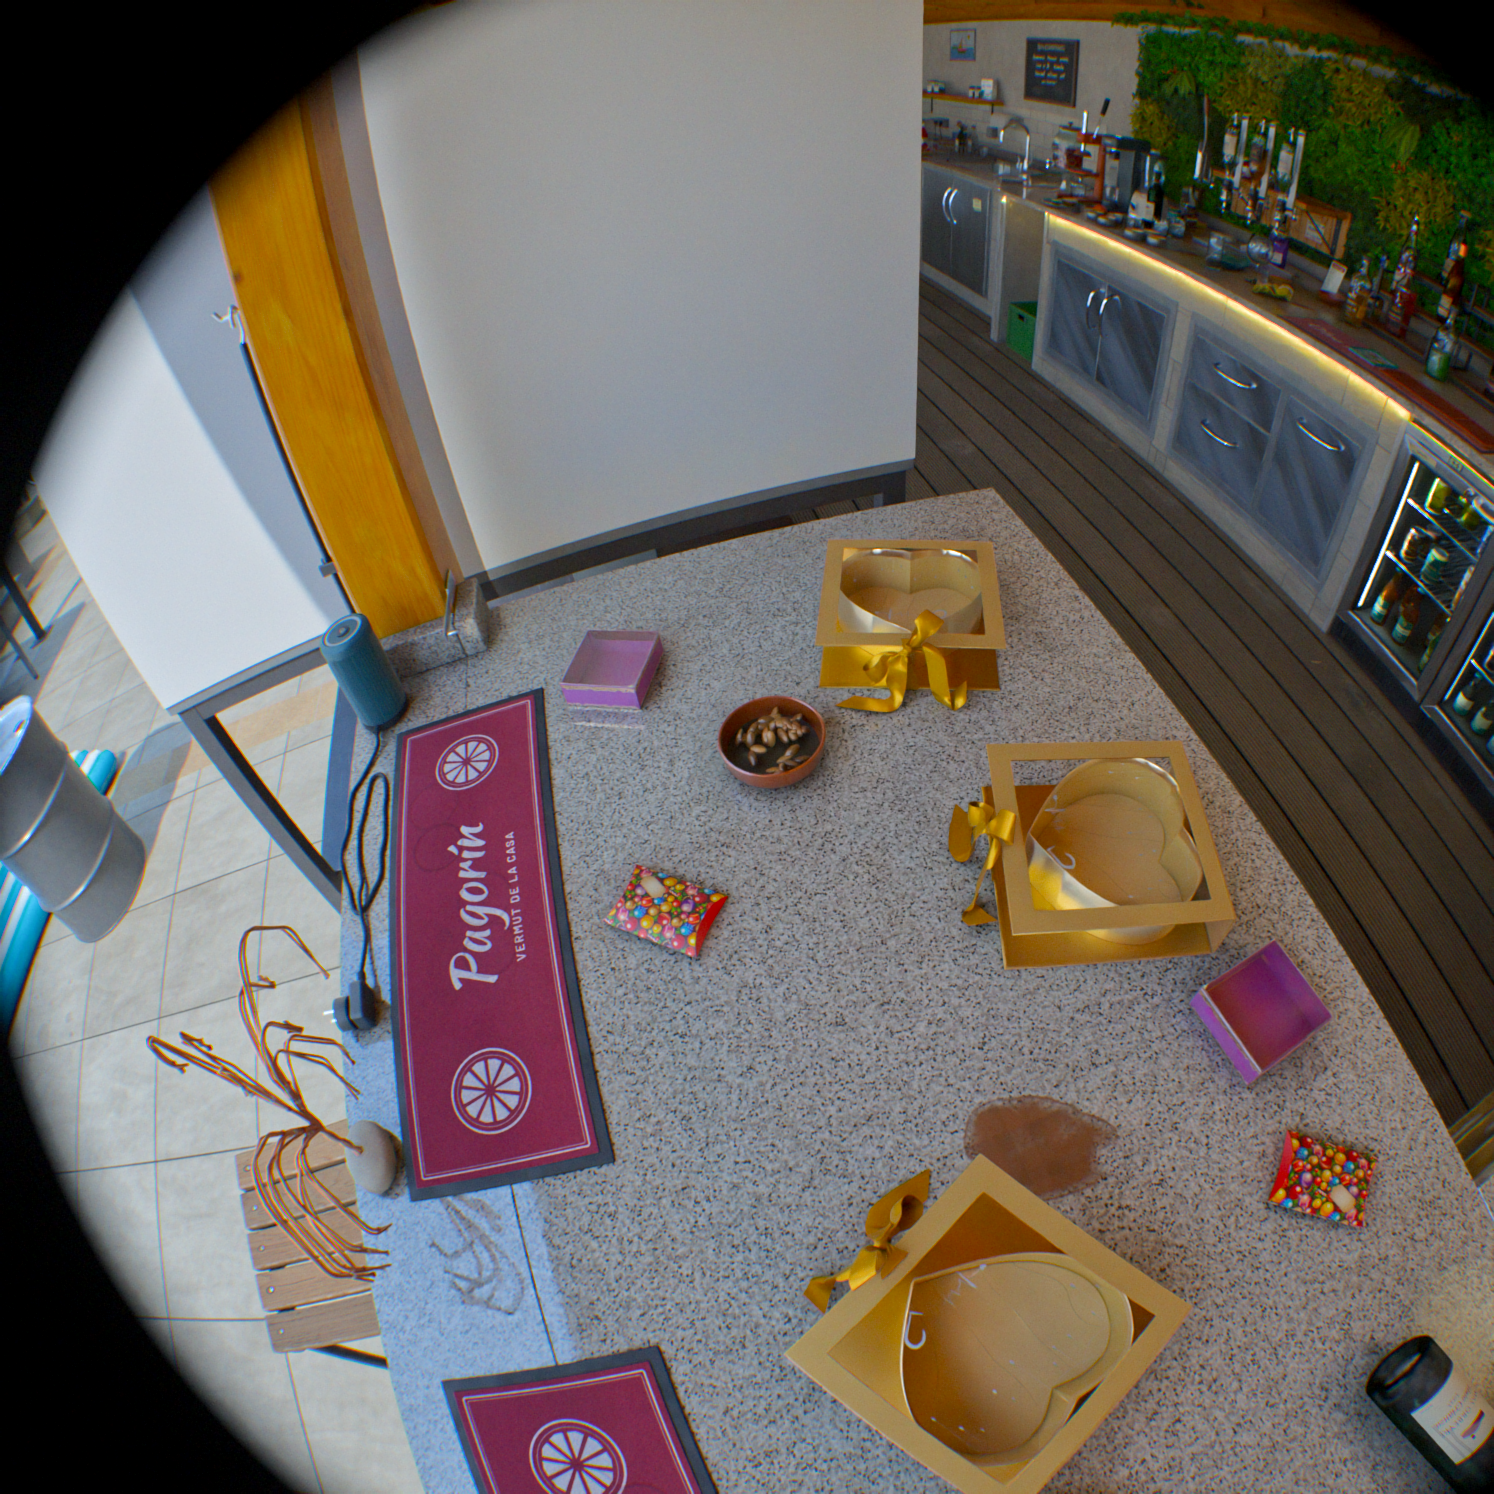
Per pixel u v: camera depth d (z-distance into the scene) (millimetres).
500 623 1086
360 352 691
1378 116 1803
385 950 760
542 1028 714
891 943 783
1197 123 2713
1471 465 1682
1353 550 2241
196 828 1977
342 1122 887
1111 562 2695
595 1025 723
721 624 1069
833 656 1024
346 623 868
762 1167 646
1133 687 999
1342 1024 714
